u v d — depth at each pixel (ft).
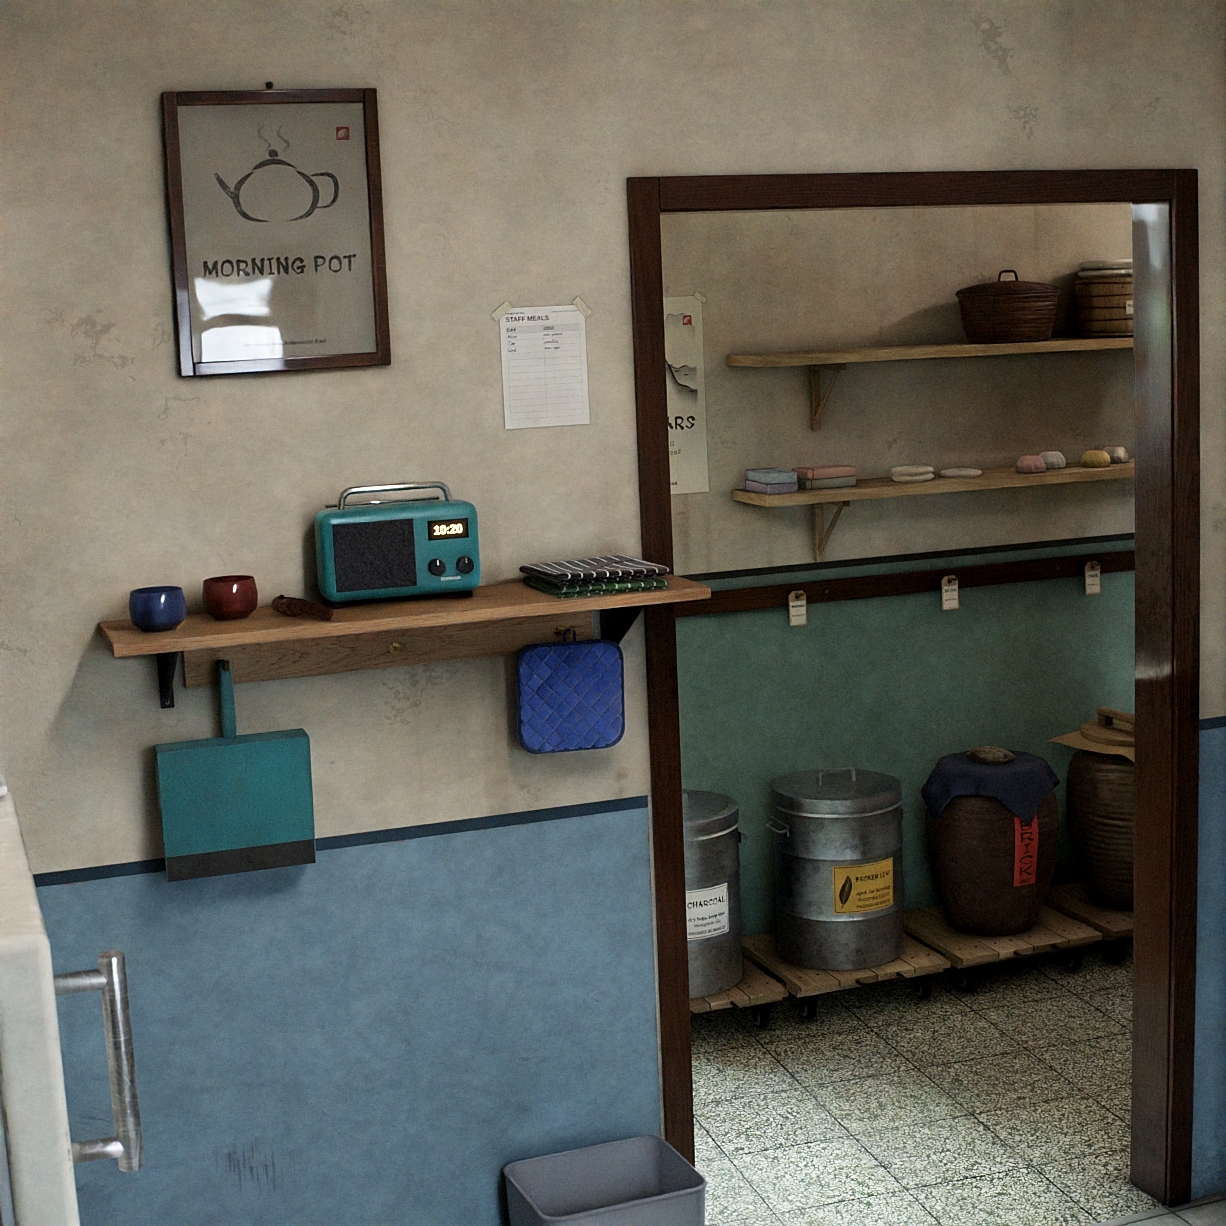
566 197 10.832
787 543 17.786
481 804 11.127
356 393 10.583
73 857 10.392
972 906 17.594
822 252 17.532
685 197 11.022
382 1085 11.144
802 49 11.184
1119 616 19.083
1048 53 11.718
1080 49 11.788
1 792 6.567
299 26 10.223
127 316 10.125
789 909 17.170
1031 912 17.667
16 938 5.111
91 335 10.077
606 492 11.135
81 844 10.398
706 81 11.016
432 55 10.479
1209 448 12.468
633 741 11.389
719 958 16.550
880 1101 15.168
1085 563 18.808
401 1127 11.216
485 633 10.945
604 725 11.035
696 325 17.215
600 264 10.948
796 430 17.671
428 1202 11.333
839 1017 16.977
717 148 11.090
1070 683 18.992
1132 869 17.953
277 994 10.867
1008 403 18.366
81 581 10.222
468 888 11.164
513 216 10.746
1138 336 12.587
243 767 10.333
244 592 10.057
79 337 10.058
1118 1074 15.429
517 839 11.225
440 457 10.786
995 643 18.649
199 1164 10.841
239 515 10.457
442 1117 11.293
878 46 11.340
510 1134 11.451
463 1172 11.382
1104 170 11.906
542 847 11.283
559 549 11.086
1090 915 18.121
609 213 10.927
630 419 11.127
